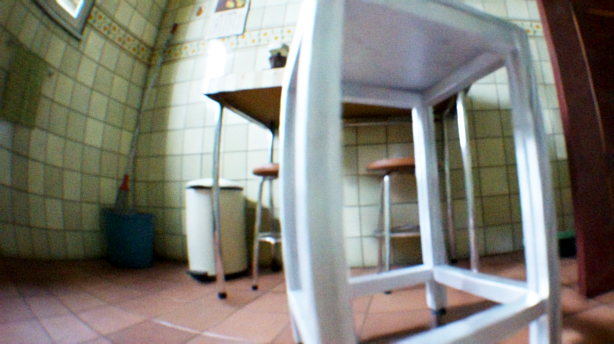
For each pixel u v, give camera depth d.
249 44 1.425
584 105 0.748
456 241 1.360
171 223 1.173
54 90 0.512
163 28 1.372
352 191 1.348
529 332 0.531
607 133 0.753
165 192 1.199
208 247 0.929
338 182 0.275
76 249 0.600
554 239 0.446
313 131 0.270
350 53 0.536
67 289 0.294
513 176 1.458
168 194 1.200
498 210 1.414
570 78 0.759
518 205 1.432
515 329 0.365
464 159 0.918
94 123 0.855
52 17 0.367
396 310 0.730
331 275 0.255
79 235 0.651
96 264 0.668
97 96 0.870
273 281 0.988
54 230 0.454
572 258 1.086
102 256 0.797
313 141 0.268
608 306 0.575
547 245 0.433
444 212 1.381
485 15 0.460
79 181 0.717
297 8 1.503
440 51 0.565
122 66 1.059
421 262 1.320
